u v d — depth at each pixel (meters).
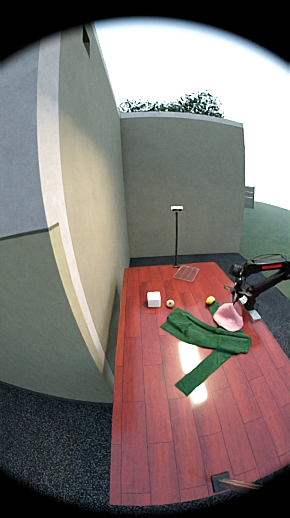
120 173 2.395
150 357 0.736
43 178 0.380
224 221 3.309
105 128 1.169
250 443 0.300
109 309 1.225
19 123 0.276
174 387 0.583
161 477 0.257
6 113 0.251
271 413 0.373
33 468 0.486
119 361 0.720
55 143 0.410
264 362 0.596
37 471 0.475
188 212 3.229
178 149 2.641
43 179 0.381
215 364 0.653
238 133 2.390
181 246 3.563
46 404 1.016
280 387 0.457
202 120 2.323
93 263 0.902
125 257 2.680
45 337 0.651
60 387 0.937
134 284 1.314
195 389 0.560
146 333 0.876
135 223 3.317
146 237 3.457
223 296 1.100
